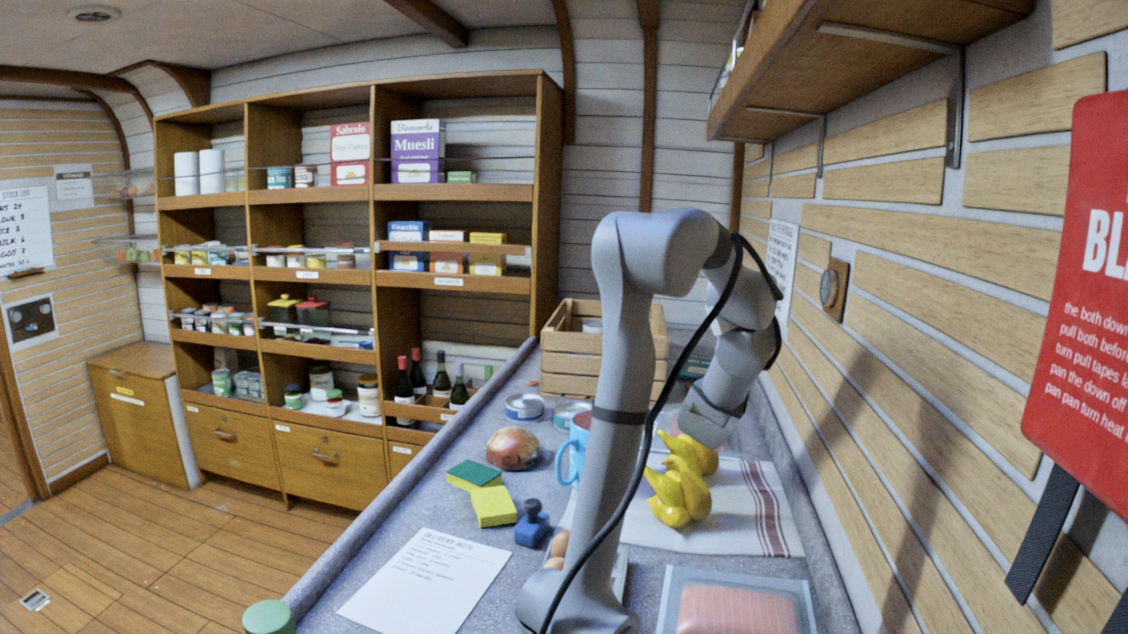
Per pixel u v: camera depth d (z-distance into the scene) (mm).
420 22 1541
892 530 466
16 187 1641
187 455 2210
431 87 1692
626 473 434
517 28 1804
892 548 458
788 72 573
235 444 2146
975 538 321
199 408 2138
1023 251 296
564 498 867
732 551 726
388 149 1760
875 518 513
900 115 504
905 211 510
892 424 514
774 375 1115
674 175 1861
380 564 672
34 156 1703
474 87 1711
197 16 1342
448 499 844
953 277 406
